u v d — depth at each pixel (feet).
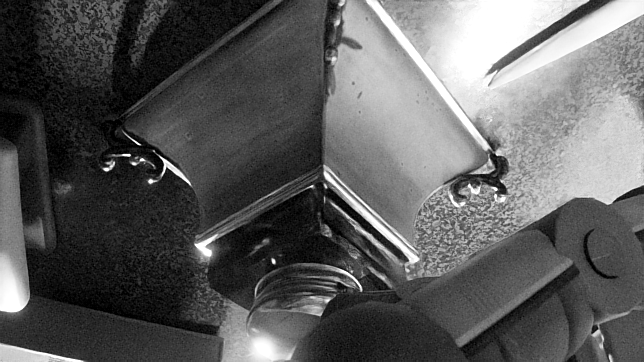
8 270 0.886
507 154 0.999
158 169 0.829
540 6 0.800
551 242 0.232
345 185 0.700
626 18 0.786
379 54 0.784
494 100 0.915
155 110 0.855
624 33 0.833
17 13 0.766
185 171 0.837
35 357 1.340
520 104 0.923
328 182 0.677
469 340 0.193
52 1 0.758
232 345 1.416
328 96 0.738
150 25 0.795
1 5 0.756
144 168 0.986
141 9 0.777
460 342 0.192
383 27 0.785
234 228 0.728
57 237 1.106
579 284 0.222
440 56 0.854
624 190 1.078
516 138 0.974
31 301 1.187
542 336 0.206
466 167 0.933
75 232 1.098
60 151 0.950
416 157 0.861
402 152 0.840
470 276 0.213
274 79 0.770
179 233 1.109
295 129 0.745
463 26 0.820
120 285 1.225
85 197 1.030
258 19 0.785
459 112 0.914
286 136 0.750
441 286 0.209
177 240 1.124
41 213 1.018
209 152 0.818
